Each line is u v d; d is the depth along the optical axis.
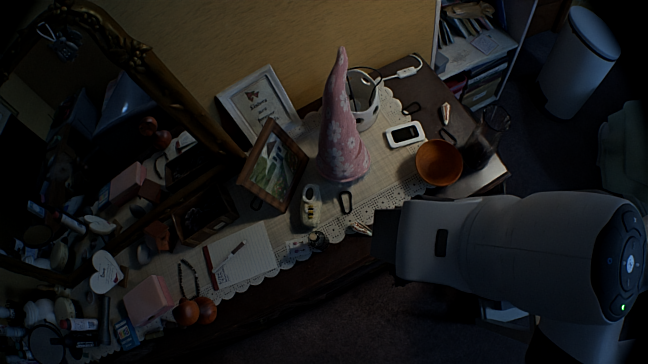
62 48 0.332
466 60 1.096
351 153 0.658
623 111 0.872
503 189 0.997
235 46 0.614
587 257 0.113
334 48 0.753
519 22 0.959
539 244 0.147
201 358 1.574
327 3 0.604
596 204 0.119
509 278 0.172
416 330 1.375
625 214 0.103
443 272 0.234
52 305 0.872
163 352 0.807
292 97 0.867
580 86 1.069
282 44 0.670
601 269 0.105
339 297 1.498
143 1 0.403
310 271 0.771
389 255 0.312
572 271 0.120
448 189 0.740
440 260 0.234
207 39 0.561
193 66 0.607
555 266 0.132
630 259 0.101
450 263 0.233
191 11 0.479
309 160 0.840
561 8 1.284
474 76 1.202
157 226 0.823
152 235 0.792
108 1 0.358
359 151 0.677
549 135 1.412
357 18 0.680
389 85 0.844
